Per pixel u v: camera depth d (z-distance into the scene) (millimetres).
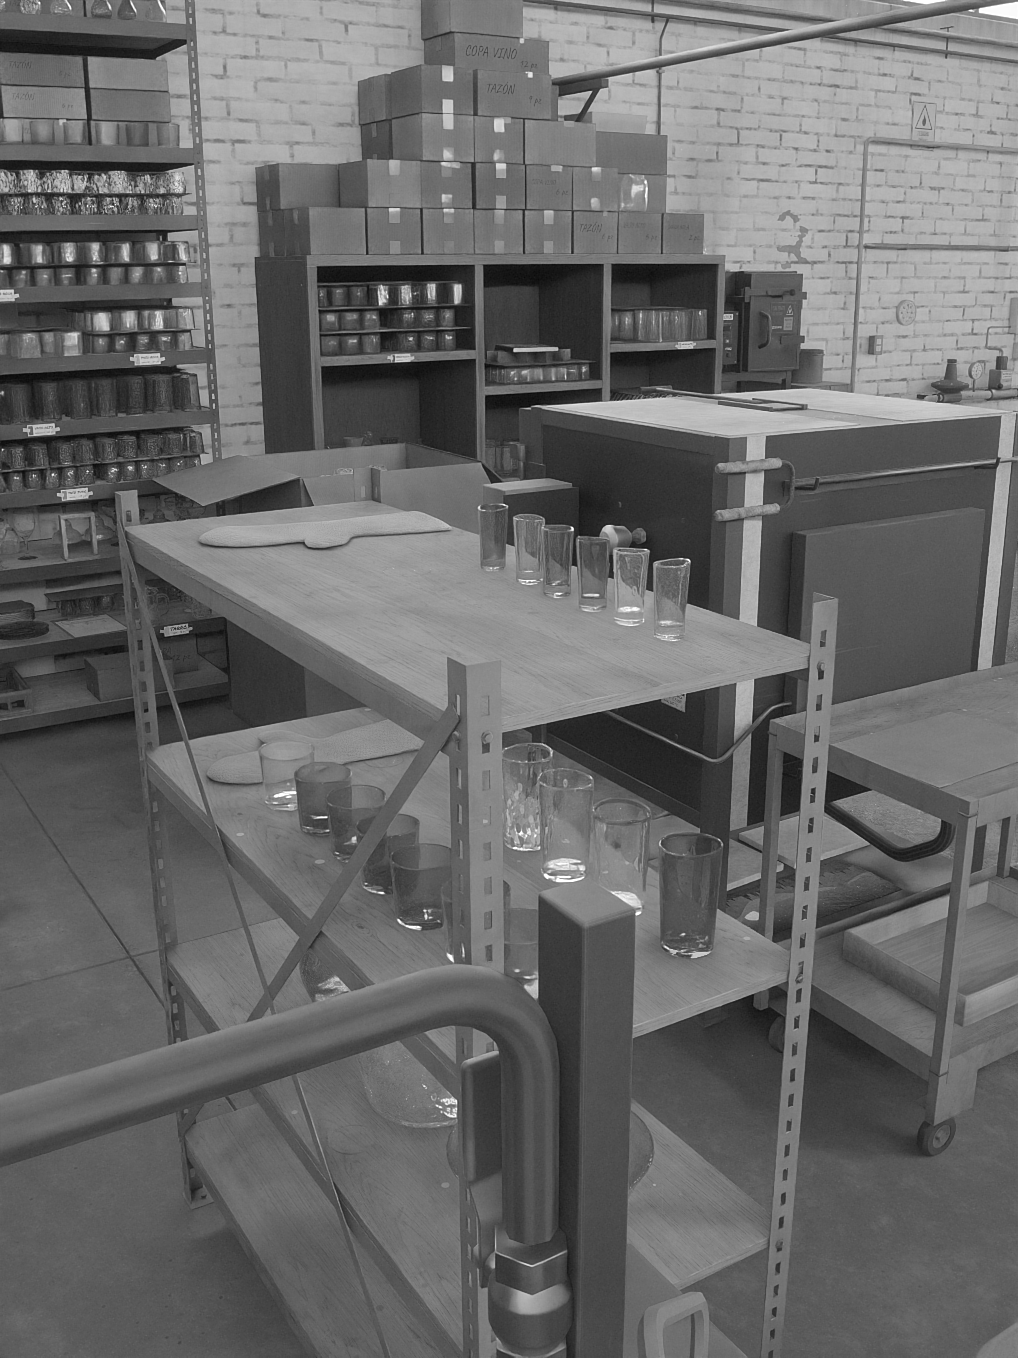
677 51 6580
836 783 3292
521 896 1810
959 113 7682
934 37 7425
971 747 2791
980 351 8260
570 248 5868
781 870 3727
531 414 3483
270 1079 406
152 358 5030
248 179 5631
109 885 3996
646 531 3147
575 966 458
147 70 4925
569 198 5800
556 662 1472
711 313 6446
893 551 3119
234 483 4699
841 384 7034
